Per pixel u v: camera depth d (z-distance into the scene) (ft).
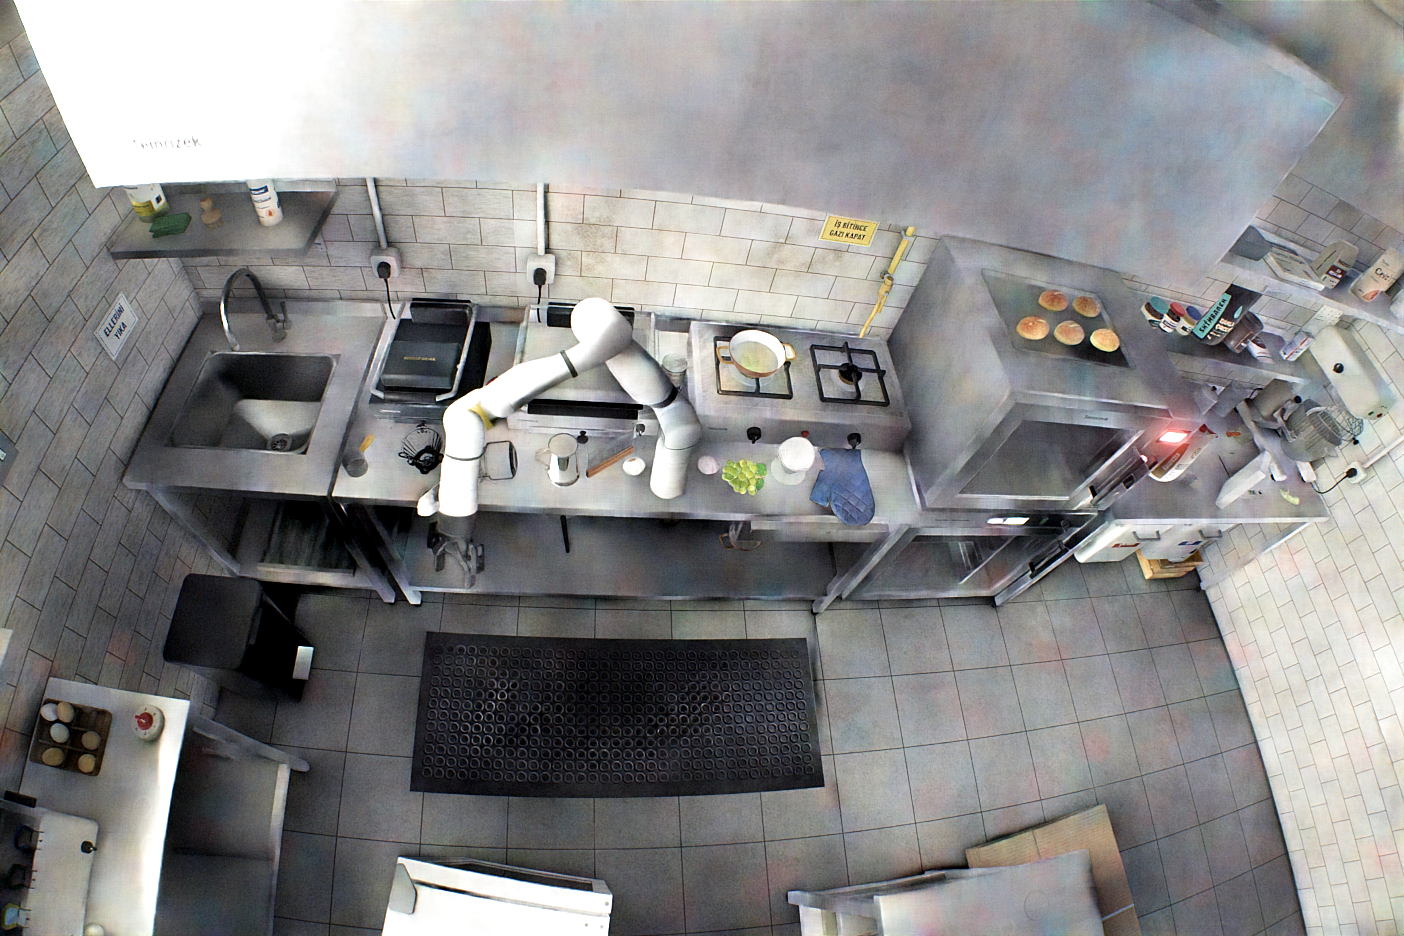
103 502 4.542
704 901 6.326
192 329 5.872
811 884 6.600
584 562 7.697
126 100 1.783
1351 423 7.369
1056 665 8.753
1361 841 6.168
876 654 8.430
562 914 3.881
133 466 4.892
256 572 6.799
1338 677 7.186
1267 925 6.627
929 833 7.123
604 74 2.066
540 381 3.762
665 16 1.907
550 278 6.151
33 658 3.545
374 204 5.286
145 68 1.707
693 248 6.162
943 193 2.559
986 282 5.723
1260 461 6.682
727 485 6.023
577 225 5.828
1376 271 5.750
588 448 5.979
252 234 4.659
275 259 5.689
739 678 7.908
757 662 8.068
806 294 6.755
